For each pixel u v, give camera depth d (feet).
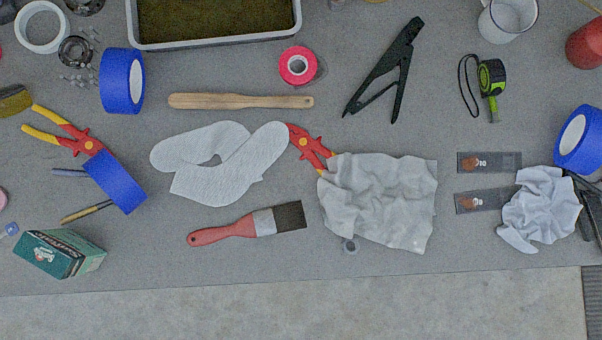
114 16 3.670
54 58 3.650
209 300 6.283
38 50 3.576
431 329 6.257
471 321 6.263
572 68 3.642
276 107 3.522
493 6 3.663
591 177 3.588
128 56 3.288
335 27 3.664
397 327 6.259
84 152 3.563
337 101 3.627
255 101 3.505
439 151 3.602
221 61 3.647
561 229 3.485
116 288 3.538
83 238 3.503
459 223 3.567
